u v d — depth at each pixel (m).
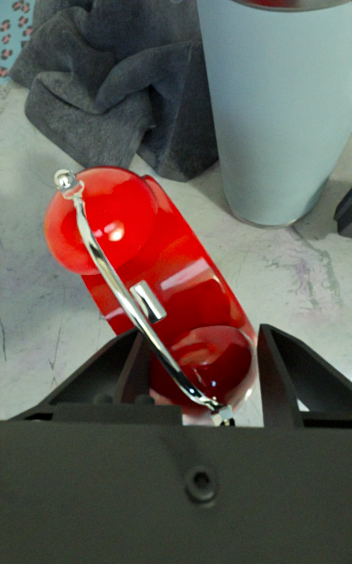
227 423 0.114
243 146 0.180
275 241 0.289
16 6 0.411
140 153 0.329
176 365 0.091
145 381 0.115
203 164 0.307
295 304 0.276
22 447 0.053
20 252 0.341
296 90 0.131
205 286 0.133
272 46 0.114
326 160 0.190
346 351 0.261
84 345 0.308
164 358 0.089
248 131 0.165
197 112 0.290
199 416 0.122
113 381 0.118
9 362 0.320
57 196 0.124
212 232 0.303
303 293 0.276
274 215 0.252
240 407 0.129
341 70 0.123
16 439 0.055
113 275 0.089
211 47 0.136
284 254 0.285
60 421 0.056
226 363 0.118
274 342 0.105
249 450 0.050
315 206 0.288
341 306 0.268
